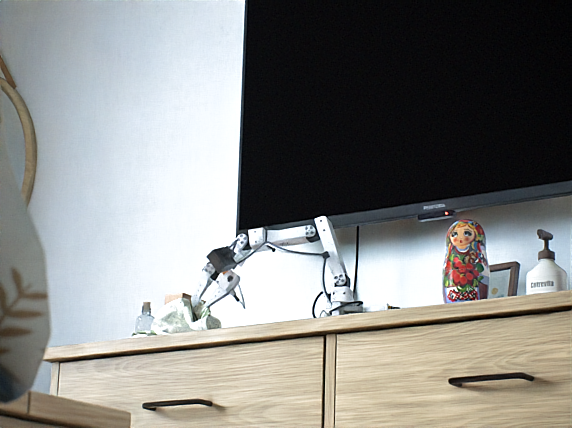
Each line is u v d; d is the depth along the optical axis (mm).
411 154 3340
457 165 3272
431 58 3366
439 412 2752
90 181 4014
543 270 3084
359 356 2867
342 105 3466
